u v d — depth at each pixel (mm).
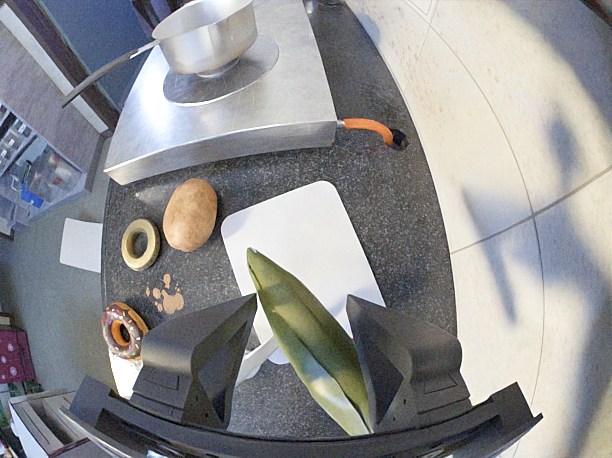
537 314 158
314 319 126
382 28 395
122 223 380
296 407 318
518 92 139
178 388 60
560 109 88
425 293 352
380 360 106
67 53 506
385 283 357
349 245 365
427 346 69
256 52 356
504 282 225
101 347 1093
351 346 123
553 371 108
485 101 202
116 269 363
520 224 192
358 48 468
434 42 249
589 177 77
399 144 444
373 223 375
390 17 337
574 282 105
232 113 324
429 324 86
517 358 179
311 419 313
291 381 328
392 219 377
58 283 1174
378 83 439
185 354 65
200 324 86
